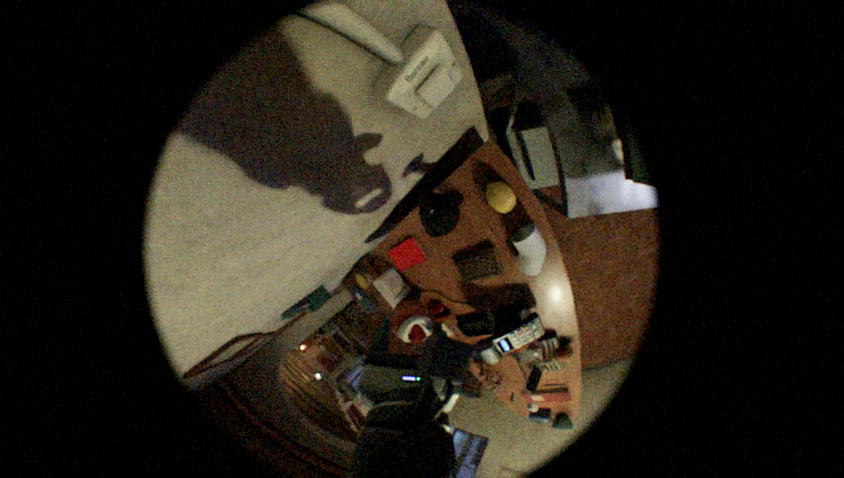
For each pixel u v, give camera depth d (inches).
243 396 26.40
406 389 3.38
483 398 66.07
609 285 20.34
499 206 9.64
